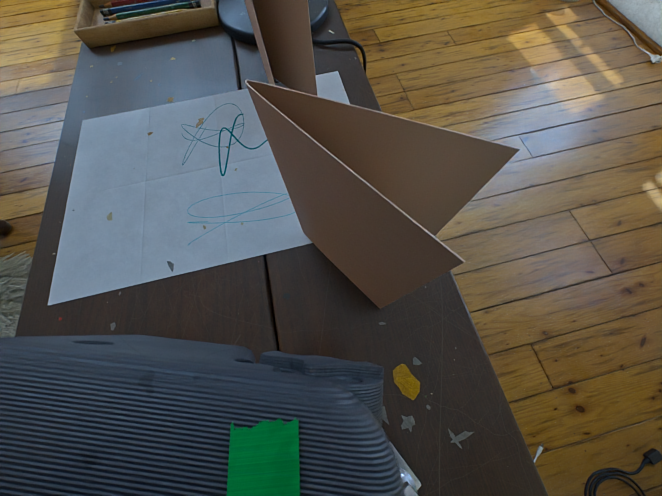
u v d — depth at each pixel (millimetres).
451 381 183
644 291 897
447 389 181
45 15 1665
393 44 1453
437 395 180
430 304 204
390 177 113
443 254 69
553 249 965
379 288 155
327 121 96
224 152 268
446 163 93
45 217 245
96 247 231
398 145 94
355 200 88
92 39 335
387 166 107
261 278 216
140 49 340
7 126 1291
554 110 1229
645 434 744
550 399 783
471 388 181
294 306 206
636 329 851
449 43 1443
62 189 257
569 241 975
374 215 85
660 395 779
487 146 80
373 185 124
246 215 239
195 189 252
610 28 1453
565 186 1068
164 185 255
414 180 109
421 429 173
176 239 232
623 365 812
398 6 1592
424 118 1234
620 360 818
